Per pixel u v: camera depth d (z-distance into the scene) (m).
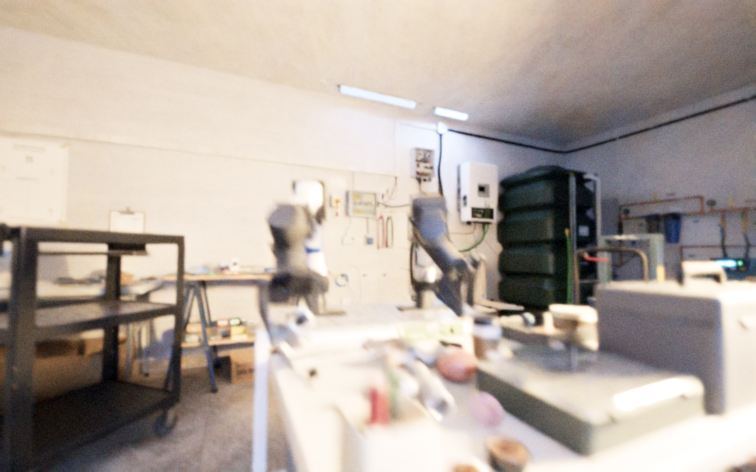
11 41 2.309
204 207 2.774
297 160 3.066
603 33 2.314
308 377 0.628
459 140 3.903
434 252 0.710
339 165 3.234
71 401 1.657
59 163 2.394
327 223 3.210
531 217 3.577
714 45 2.435
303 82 3.017
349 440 0.286
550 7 2.075
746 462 1.023
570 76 2.876
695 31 2.285
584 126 3.994
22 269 1.170
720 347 0.492
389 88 3.113
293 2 2.052
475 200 3.690
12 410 1.147
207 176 2.790
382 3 2.054
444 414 0.464
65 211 2.402
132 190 2.571
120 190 2.540
